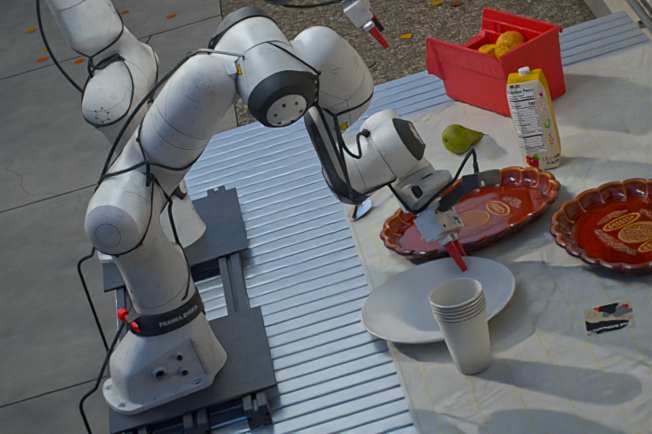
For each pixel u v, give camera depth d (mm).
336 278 3580
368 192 3359
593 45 4234
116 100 3568
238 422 3214
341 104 3149
